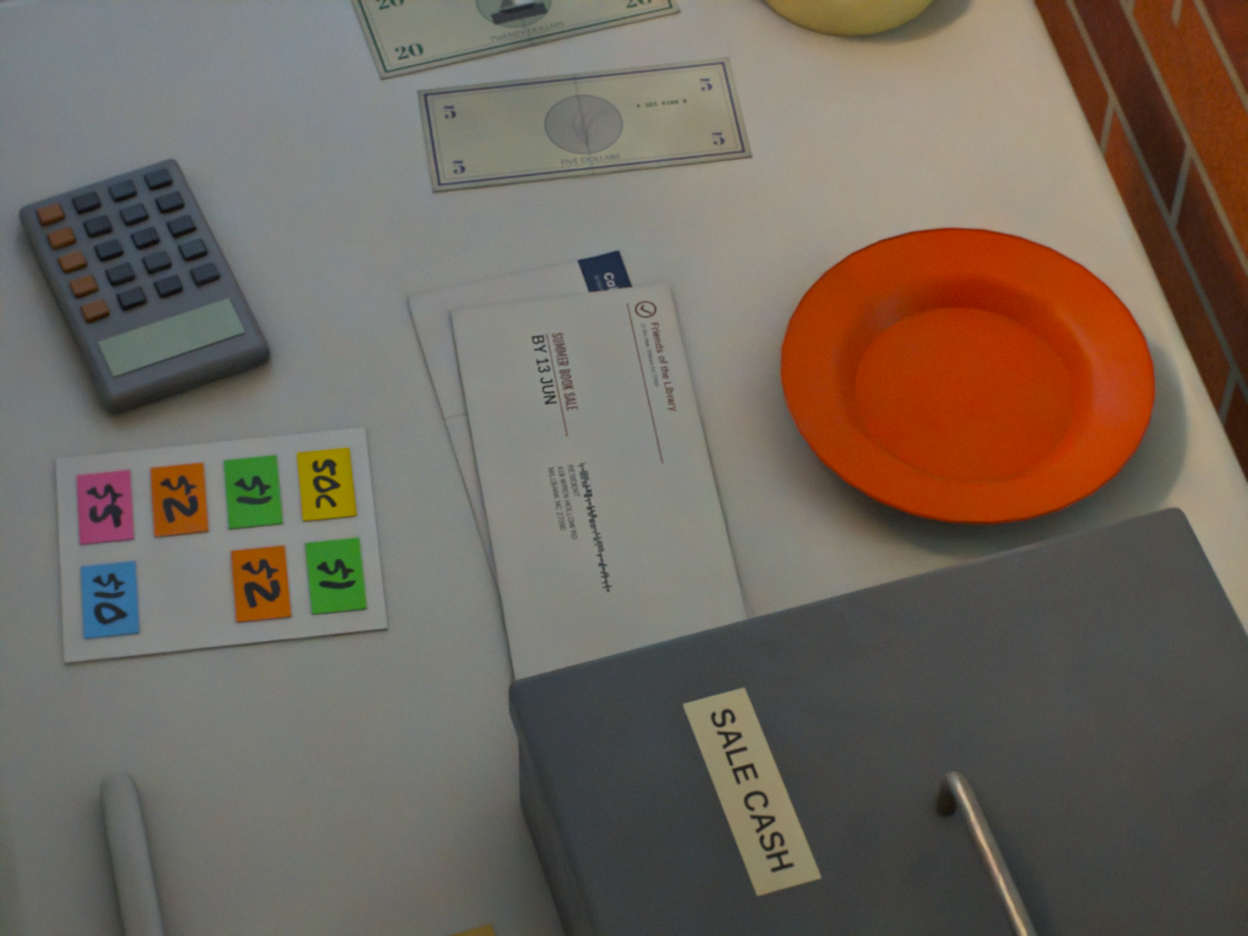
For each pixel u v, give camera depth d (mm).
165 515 1451
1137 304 1528
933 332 1509
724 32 1630
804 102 1602
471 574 1435
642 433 1477
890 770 1276
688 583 1428
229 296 1512
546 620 1416
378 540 1446
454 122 1592
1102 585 1329
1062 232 1554
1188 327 1823
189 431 1481
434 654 1410
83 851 1352
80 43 1624
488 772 1375
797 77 1612
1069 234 1553
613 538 1442
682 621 1416
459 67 1615
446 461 1472
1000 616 1320
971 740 1285
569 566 1433
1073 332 1497
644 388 1492
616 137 1587
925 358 1500
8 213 1557
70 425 1483
